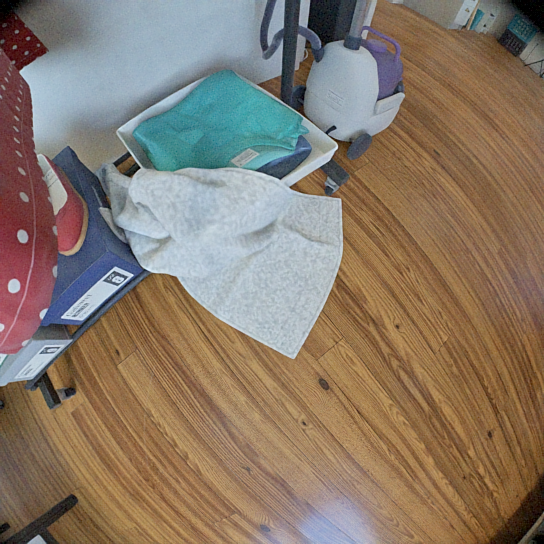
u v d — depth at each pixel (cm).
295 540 45.3
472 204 64.4
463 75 83.7
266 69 69.9
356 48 38.1
